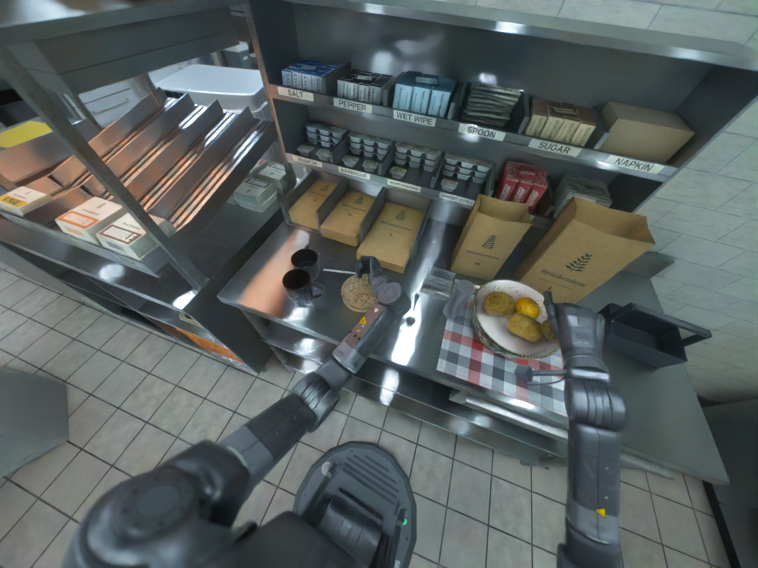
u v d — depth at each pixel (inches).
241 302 32.22
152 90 40.40
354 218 40.18
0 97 100.10
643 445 25.14
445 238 41.56
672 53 18.17
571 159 25.23
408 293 34.56
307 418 18.01
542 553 45.31
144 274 33.90
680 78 23.77
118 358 61.28
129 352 62.27
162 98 42.24
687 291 40.04
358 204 42.37
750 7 19.95
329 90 29.12
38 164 46.18
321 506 36.17
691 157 22.06
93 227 26.01
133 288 32.51
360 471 43.14
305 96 29.32
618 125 23.36
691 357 50.29
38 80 18.20
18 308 67.39
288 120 34.84
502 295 30.00
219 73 75.76
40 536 42.85
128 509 8.58
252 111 69.43
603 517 15.20
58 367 59.20
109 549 7.68
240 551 8.09
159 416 54.56
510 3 24.05
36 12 16.32
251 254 40.70
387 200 44.48
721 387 53.85
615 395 15.34
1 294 69.54
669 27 22.00
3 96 100.68
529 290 30.32
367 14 27.84
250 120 39.87
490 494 49.95
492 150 33.96
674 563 45.40
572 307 19.94
